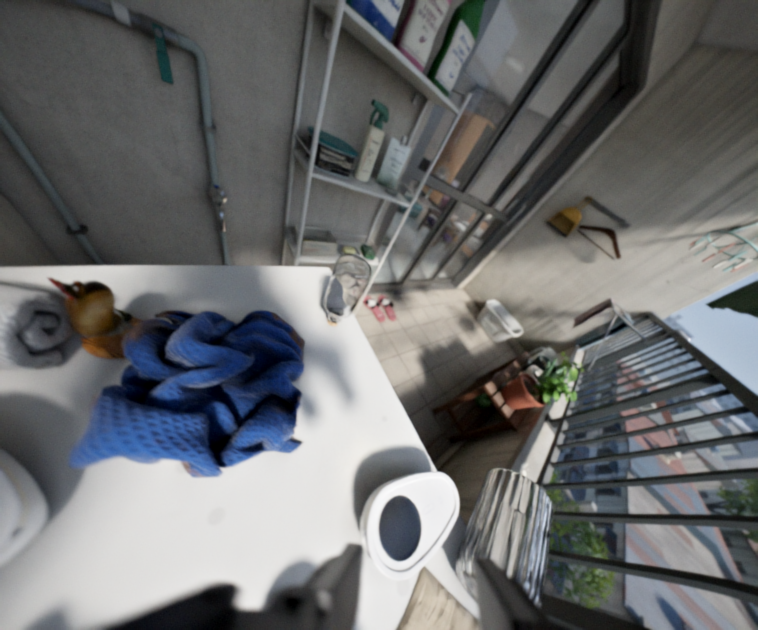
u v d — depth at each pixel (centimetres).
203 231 74.2
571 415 79.3
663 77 114.6
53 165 43.5
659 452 41.6
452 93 75.7
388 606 13.3
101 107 40.9
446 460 101.3
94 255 60.1
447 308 217.3
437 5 44.2
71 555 9.0
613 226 150.9
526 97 90.8
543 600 28.6
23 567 8.2
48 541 8.9
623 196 143.0
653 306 141.0
